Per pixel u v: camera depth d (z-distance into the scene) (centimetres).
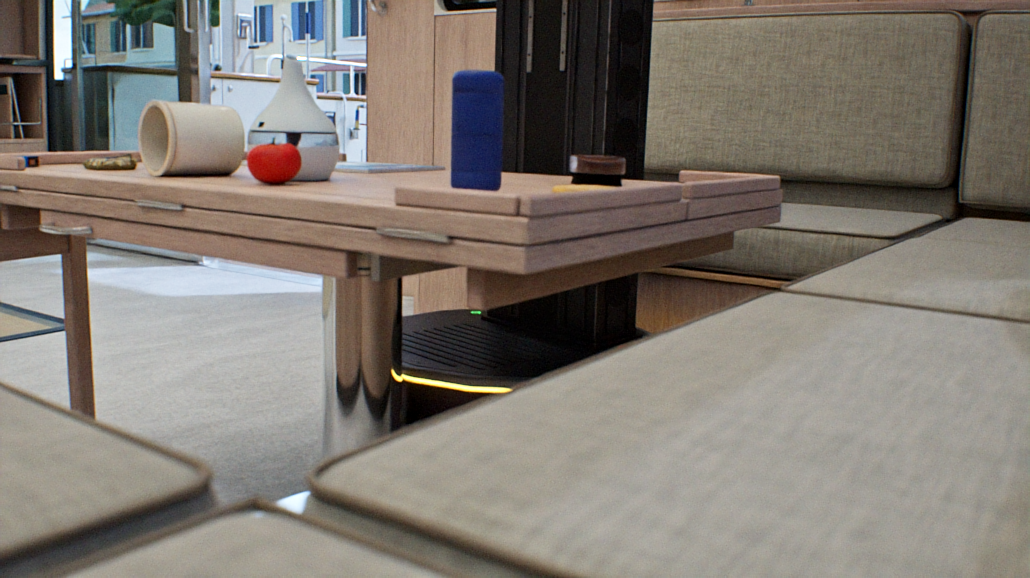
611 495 37.2
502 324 160.2
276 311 286.4
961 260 114.1
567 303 150.0
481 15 281.9
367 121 315.0
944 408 49.2
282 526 33.5
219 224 92.1
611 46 138.2
